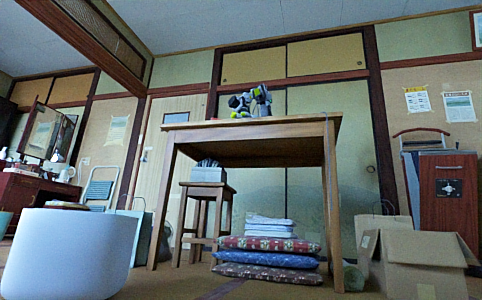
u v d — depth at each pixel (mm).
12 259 589
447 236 880
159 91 3224
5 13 2920
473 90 2239
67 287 581
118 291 738
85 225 623
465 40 2397
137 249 1225
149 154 2985
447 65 2369
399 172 2192
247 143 1465
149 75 3377
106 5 2684
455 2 2445
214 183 1323
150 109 3203
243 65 3075
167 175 1249
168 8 2716
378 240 982
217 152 1666
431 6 2502
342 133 2446
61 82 3933
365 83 2543
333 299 814
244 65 3071
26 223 611
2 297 613
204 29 2968
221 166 1456
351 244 2128
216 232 1257
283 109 2740
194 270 1218
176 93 3149
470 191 1676
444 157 1708
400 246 894
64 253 598
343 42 2760
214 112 2911
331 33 2811
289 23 2808
